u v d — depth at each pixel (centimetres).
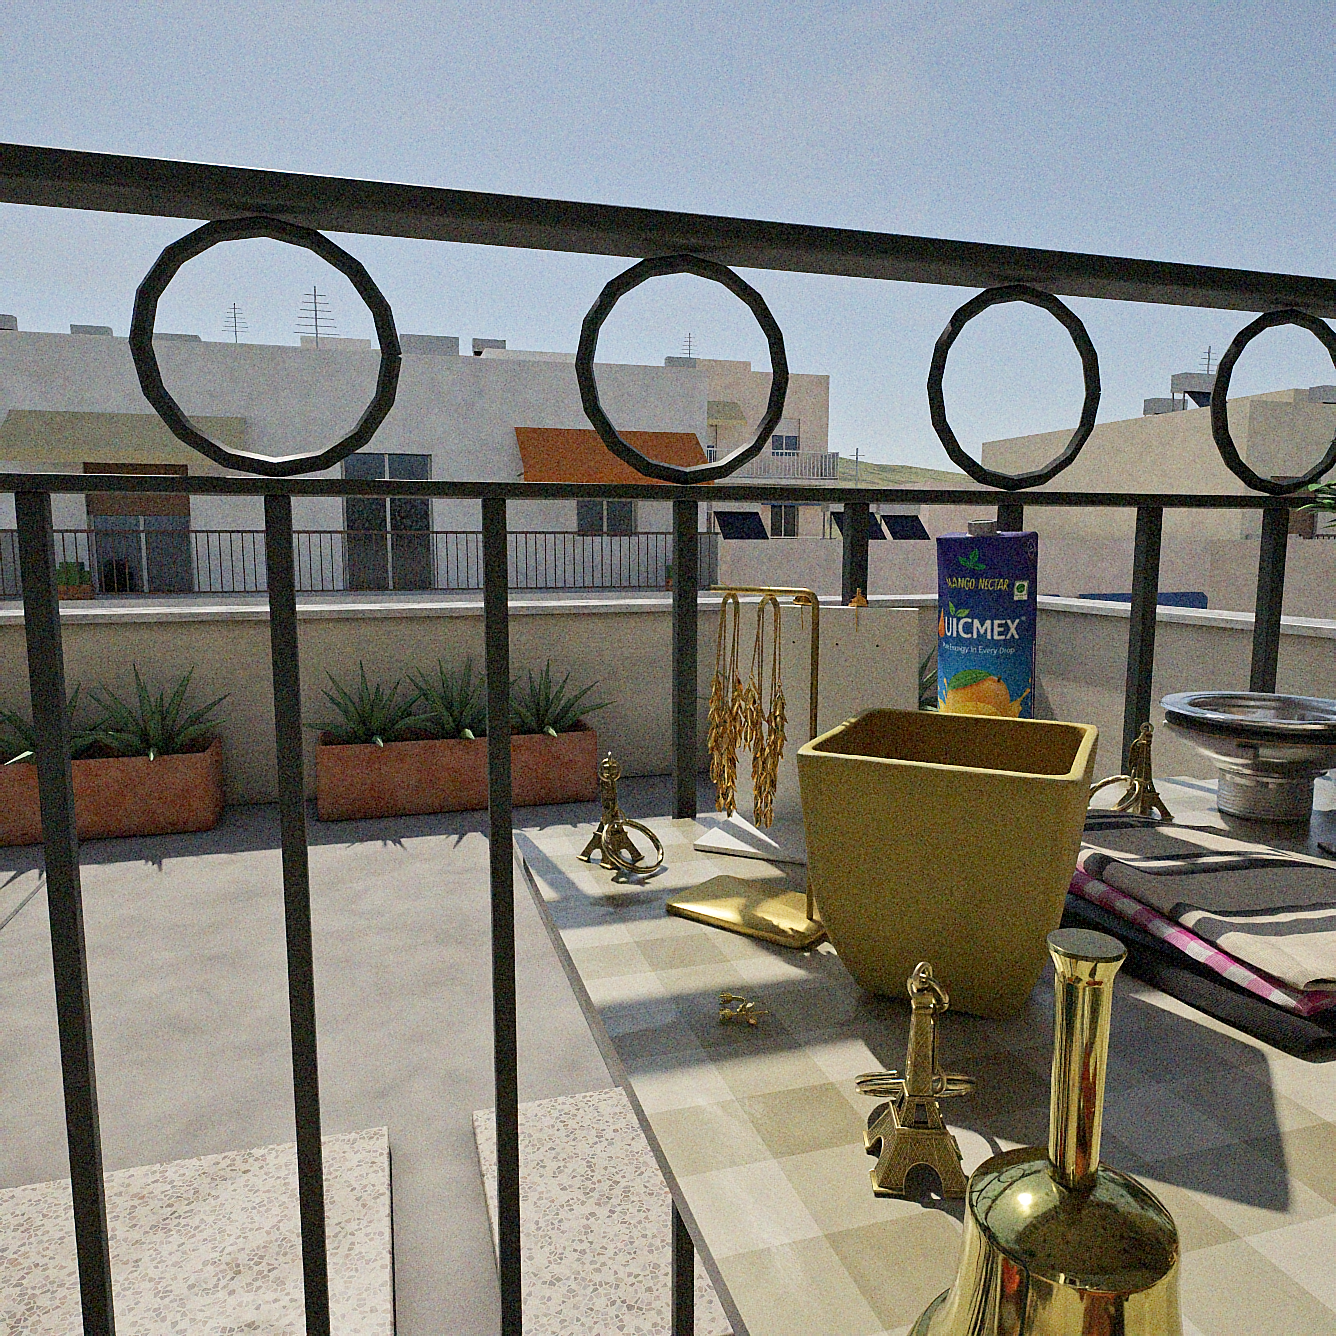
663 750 364.9
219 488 46.7
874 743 38.6
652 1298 109.5
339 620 325.8
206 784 293.2
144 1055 166.7
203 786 292.8
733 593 40.4
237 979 195.6
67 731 47.7
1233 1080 28.4
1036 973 29.9
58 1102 152.7
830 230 53.4
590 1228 120.6
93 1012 181.8
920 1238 22.0
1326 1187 23.7
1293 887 39.4
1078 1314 15.0
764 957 36.8
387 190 46.6
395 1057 166.1
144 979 195.5
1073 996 15.8
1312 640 267.5
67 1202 125.3
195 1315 107.0
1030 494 59.8
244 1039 172.1
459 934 218.0
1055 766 35.8
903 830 30.5
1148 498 62.4
